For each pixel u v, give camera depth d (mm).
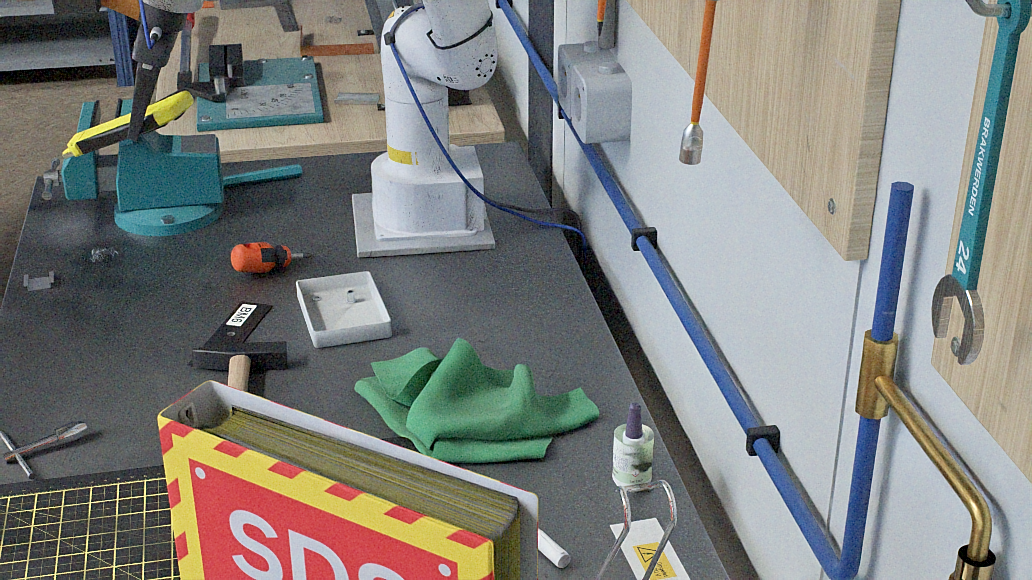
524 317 1680
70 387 1550
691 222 1449
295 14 2794
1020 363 782
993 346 811
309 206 1951
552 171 2153
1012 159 771
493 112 2334
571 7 1918
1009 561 852
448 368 1492
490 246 1831
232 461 913
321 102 2377
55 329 1660
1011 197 776
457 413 1449
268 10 2817
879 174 987
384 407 1490
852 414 1073
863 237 1009
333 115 2326
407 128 1793
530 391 1464
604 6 1318
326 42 2645
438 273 1778
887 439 1013
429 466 897
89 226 1899
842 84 991
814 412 1152
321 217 1920
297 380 1560
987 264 809
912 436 972
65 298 1725
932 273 920
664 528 1331
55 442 1445
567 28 1956
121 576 1269
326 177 2035
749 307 1290
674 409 1578
